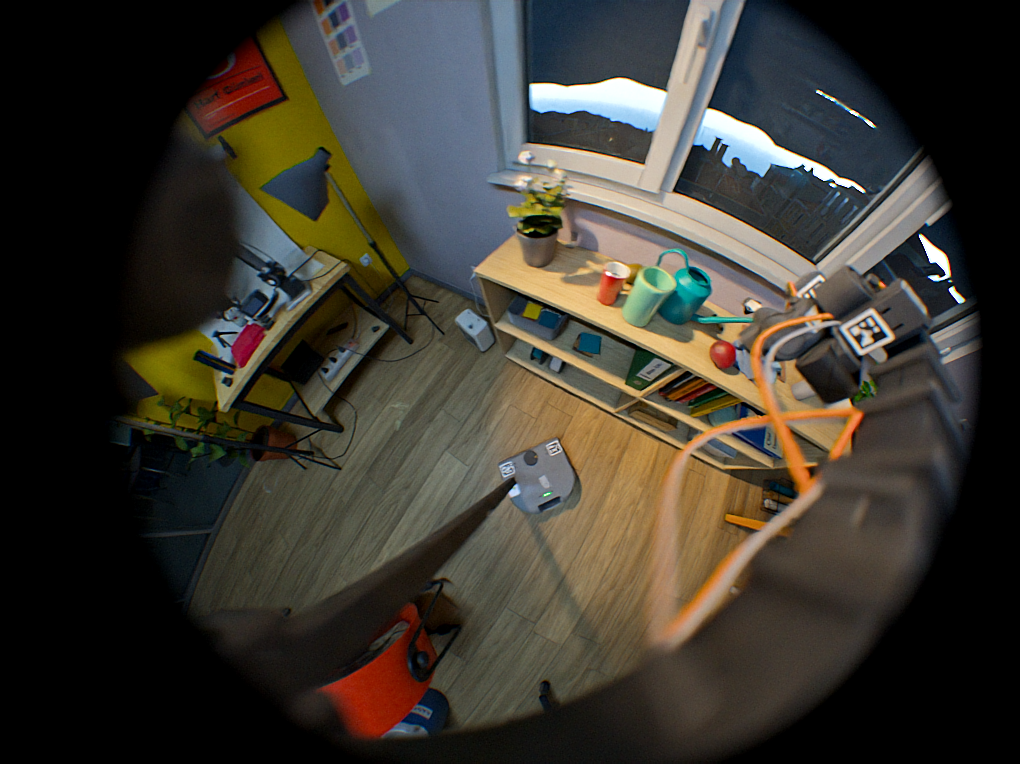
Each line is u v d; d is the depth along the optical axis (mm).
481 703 501
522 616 753
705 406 729
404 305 1625
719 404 649
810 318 125
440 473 1074
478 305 1607
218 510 757
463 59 338
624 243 672
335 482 1003
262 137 428
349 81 427
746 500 961
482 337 1268
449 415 1224
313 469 1023
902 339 72
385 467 1071
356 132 664
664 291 450
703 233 483
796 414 95
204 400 613
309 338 1188
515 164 637
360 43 292
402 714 223
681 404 831
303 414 1185
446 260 1346
